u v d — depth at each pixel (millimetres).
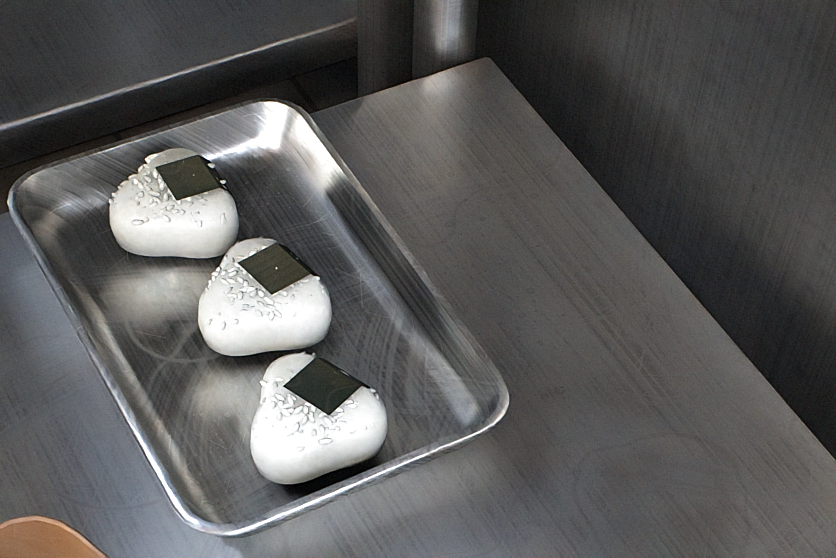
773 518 682
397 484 680
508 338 734
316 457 655
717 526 678
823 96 651
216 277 700
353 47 948
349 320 733
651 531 674
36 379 702
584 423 707
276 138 790
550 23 839
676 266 824
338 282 747
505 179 798
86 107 876
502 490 682
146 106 899
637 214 839
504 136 818
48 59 891
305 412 655
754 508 684
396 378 714
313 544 659
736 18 684
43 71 885
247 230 764
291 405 659
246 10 928
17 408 692
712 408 717
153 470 641
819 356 735
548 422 706
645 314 749
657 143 789
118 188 732
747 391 724
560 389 718
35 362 708
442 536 666
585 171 806
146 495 669
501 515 674
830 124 654
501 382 679
